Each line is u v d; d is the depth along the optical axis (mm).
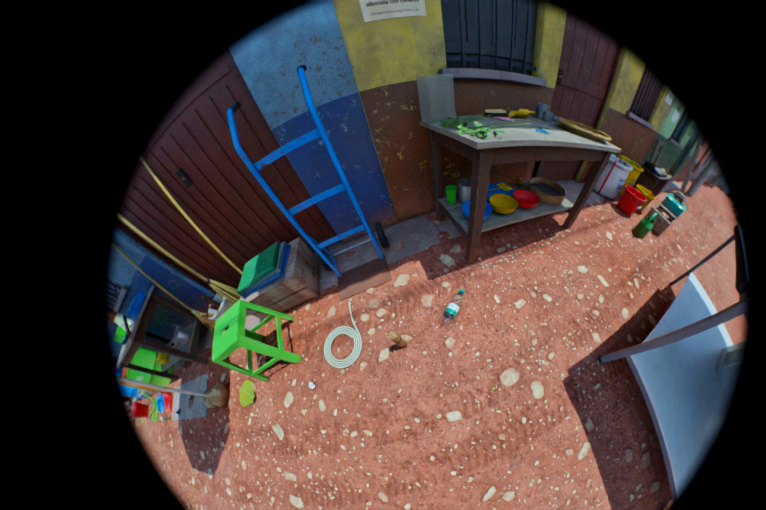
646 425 456
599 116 803
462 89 626
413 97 623
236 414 741
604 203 1305
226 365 583
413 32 317
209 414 728
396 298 1036
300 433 704
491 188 1098
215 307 854
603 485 385
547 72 512
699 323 201
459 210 1052
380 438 688
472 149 548
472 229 844
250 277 834
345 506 508
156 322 734
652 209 971
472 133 467
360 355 890
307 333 989
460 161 1056
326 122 594
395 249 1216
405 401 761
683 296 524
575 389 669
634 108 624
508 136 468
